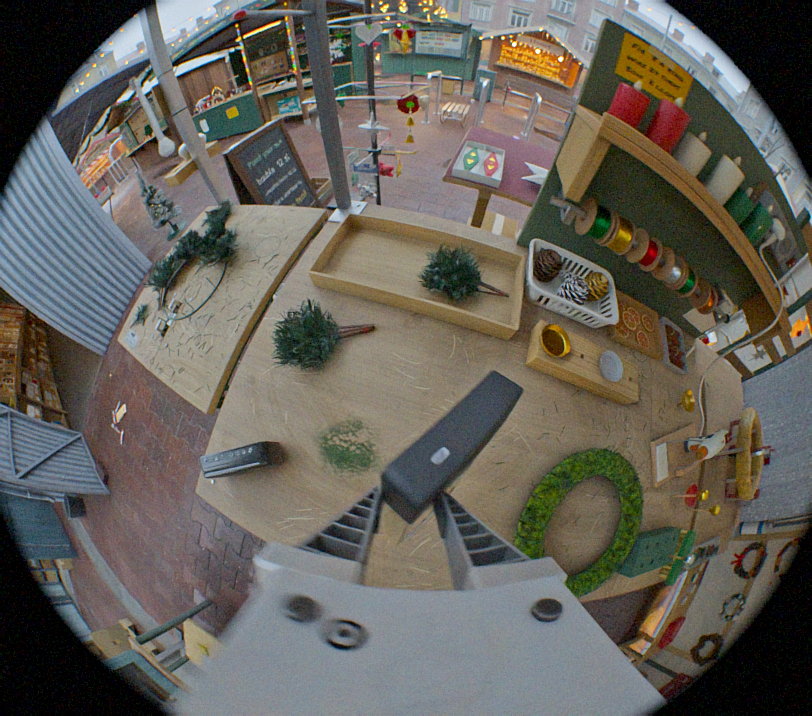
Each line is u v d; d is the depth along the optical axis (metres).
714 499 0.266
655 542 0.240
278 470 0.352
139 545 0.698
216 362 0.415
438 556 0.310
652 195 0.260
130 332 0.435
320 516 0.329
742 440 0.218
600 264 0.476
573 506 0.333
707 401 0.382
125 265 1.247
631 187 0.277
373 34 0.295
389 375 0.417
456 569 0.063
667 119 0.095
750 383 0.366
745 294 0.228
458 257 0.468
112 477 0.850
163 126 2.169
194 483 0.970
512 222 1.152
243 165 0.865
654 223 0.306
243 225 0.563
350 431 0.382
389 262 0.497
